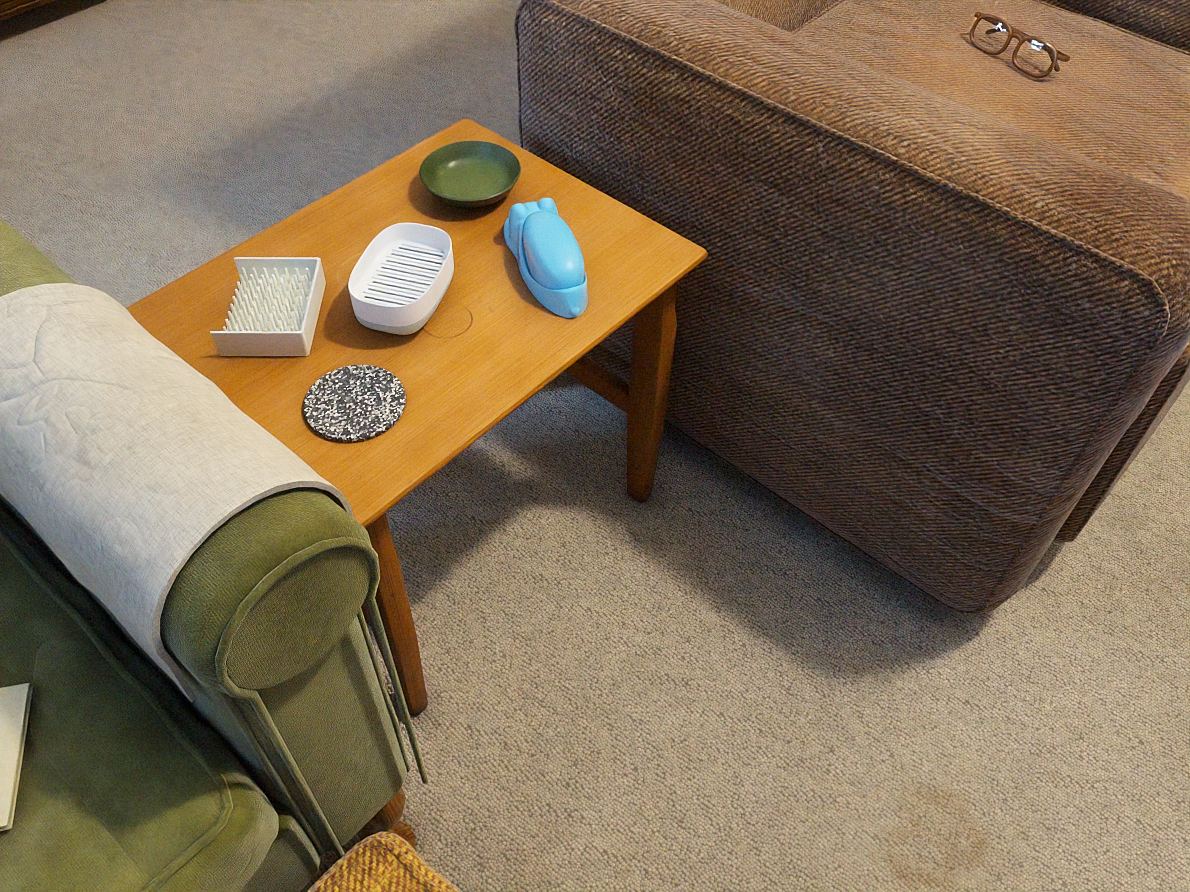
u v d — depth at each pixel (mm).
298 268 966
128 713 678
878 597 1263
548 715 1152
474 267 1000
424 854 1049
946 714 1162
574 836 1064
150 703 687
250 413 869
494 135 1151
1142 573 1294
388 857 728
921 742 1140
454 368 909
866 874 1045
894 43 1242
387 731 797
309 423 856
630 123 1057
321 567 575
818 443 1151
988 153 862
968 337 923
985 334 908
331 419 860
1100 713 1167
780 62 954
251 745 658
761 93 946
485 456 1398
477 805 1083
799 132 930
